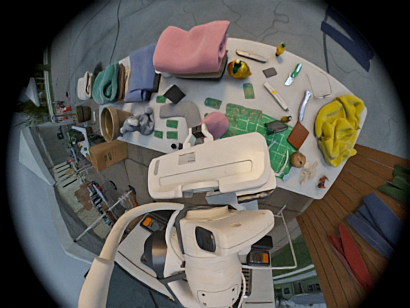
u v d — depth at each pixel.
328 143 0.271
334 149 0.275
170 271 0.123
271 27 0.361
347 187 0.560
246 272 0.754
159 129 0.564
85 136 0.978
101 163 1.156
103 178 3.095
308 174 0.425
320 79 0.202
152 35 0.607
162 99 0.470
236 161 0.124
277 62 0.247
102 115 0.392
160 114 0.494
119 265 0.538
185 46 0.209
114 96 0.383
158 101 0.480
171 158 0.155
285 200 1.356
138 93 0.382
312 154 0.388
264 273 0.739
